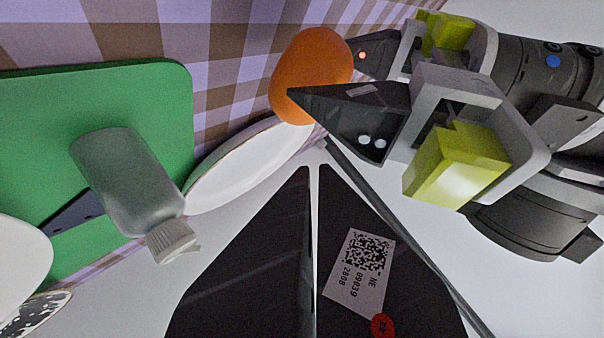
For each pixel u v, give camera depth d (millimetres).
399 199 679
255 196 554
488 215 142
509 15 356
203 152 254
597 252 417
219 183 363
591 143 102
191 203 333
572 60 93
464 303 679
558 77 92
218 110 205
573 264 451
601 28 305
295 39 119
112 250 305
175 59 132
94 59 103
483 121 76
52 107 105
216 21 129
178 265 414
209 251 449
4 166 113
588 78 91
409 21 146
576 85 92
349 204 62
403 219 705
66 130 119
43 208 154
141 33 108
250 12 140
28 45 85
